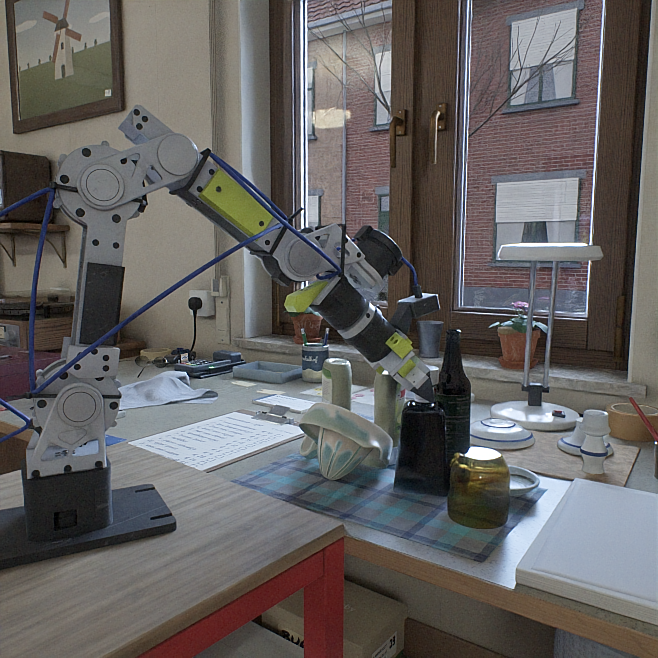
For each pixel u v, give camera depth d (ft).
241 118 5.854
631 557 2.093
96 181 1.961
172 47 6.315
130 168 2.035
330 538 2.152
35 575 1.852
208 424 3.868
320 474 3.024
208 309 6.240
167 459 2.892
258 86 6.011
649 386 3.988
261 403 4.418
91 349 1.799
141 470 2.746
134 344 6.855
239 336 6.162
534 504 2.677
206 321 6.428
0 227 7.276
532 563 2.054
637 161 4.276
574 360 4.665
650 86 3.815
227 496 2.454
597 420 2.974
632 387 3.993
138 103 6.722
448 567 2.140
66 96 7.470
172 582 1.814
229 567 1.901
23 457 6.082
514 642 4.730
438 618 5.114
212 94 5.937
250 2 5.834
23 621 1.621
